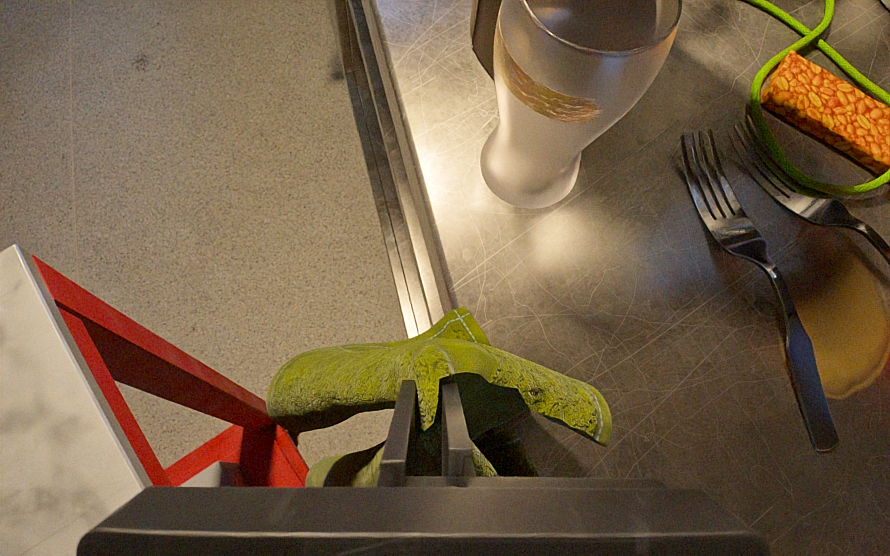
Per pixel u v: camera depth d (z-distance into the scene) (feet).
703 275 1.089
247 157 4.394
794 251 1.120
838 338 1.067
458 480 0.376
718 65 1.254
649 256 1.095
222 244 4.155
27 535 0.915
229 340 3.936
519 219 1.101
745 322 1.065
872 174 1.194
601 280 1.072
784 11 1.324
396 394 0.664
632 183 1.144
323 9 4.893
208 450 3.064
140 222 4.166
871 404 1.030
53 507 0.932
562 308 1.049
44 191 4.192
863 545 0.949
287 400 0.904
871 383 1.043
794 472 0.982
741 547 0.278
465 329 1.009
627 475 0.962
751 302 1.078
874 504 0.972
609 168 1.151
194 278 4.060
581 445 0.972
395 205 3.700
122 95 4.494
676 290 1.076
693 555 0.277
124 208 4.192
